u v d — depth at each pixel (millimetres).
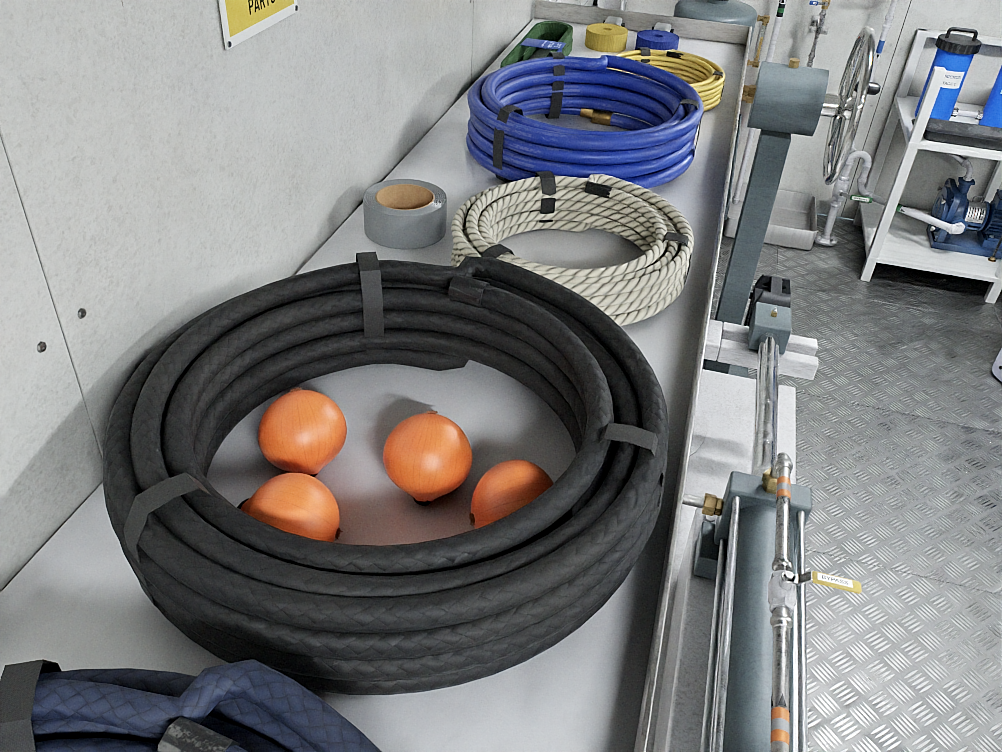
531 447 841
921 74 3535
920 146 3154
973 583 2271
